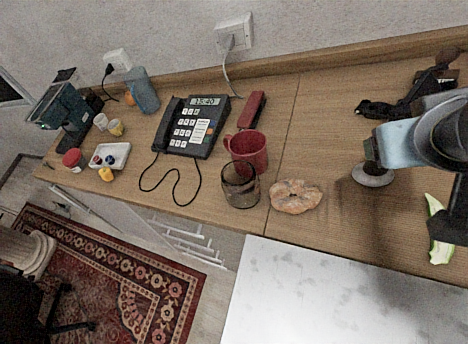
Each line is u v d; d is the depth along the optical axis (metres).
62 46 1.064
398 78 0.544
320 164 0.530
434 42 0.511
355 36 0.584
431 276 0.367
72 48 1.047
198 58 0.822
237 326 0.424
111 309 1.504
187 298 1.320
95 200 1.133
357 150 0.508
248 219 0.544
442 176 0.420
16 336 1.035
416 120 0.218
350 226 0.447
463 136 0.164
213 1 0.651
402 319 0.336
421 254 0.384
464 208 0.204
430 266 0.372
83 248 1.883
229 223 0.561
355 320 0.358
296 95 0.654
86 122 1.071
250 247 0.480
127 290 1.518
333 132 0.552
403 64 0.555
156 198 0.704
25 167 3.103
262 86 0.729
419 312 0.332
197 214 0.613
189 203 0.638
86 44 0.991
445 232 0.209
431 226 0.223
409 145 0.231
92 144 1.024
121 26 0.844
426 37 0.513
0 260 2.326
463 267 0.356
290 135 0.601
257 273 0.451
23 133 2.424
